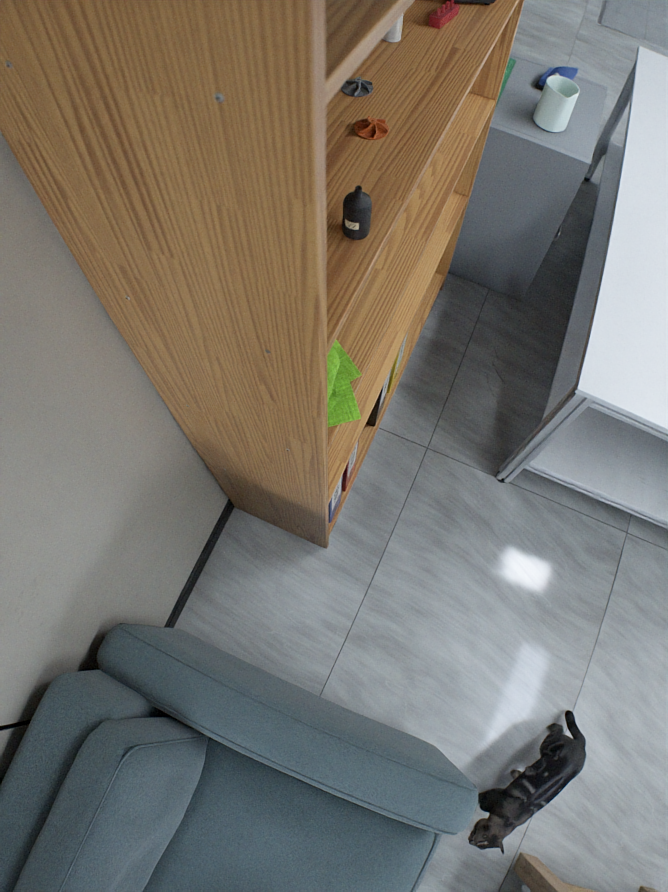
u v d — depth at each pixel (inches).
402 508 67.90
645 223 50.76
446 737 57.79
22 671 32.50
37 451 26.92
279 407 28.94
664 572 64.53
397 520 67.35
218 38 10.06
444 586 64.36
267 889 38.22
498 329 77.54
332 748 37.10
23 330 22.52
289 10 8.91
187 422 40.31
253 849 39.44
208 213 16.15
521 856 51.52
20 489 26.57
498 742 57.43
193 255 18.78
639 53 64.21
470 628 62.48
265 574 64.83
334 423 35.33
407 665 60.95
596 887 50.19
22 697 33.47
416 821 35.40
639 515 59.81
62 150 15.83
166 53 10.88
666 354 44.88
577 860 51.64
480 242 72.29
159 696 38.35
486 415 72.55
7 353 22.09
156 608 55.10
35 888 26.08
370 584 64.47
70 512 32.34
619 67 106.14
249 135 12.48
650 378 43.94
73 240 21.44
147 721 35.75
